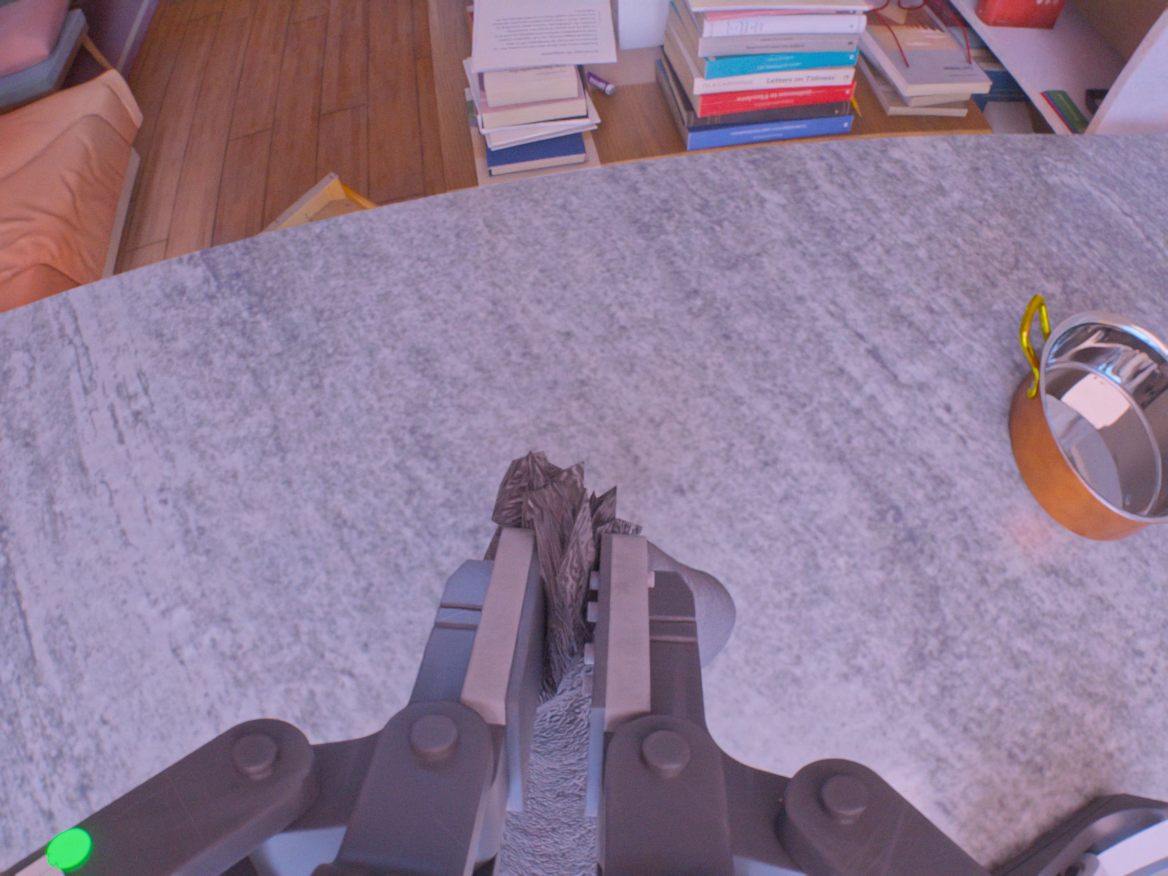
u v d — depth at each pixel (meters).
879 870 0.059
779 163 0.698
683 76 0.872
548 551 0.106
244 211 1.909
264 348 0.640
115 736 0.498
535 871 0.146
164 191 1.982
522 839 0.142
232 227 1.887
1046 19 0.940
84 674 0.520
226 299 0.667
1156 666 0.470
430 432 0.595
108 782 0.482
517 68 0.804
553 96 0.815
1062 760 0.450
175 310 0.667
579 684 0.112
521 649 0.088
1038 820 0.434
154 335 0.657
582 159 0.903
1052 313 0.612
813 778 0.069
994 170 0.690
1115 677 0.471
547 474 0.116
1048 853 0.395
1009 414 0.571
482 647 0.088
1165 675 0.466
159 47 2.357
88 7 2.599
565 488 0.107
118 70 2.317
